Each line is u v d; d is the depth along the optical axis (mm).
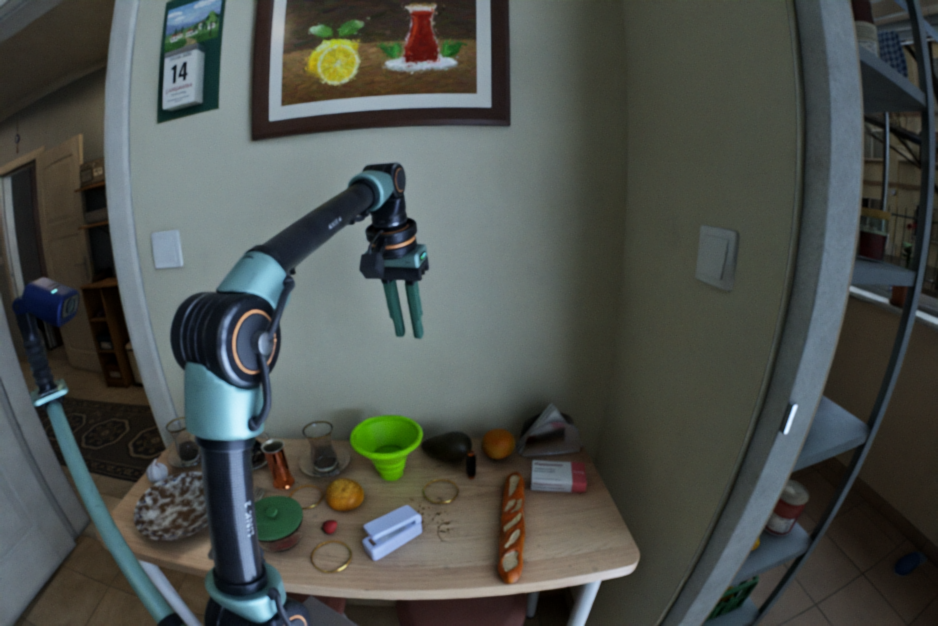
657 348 658
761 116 351
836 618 729
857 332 1387
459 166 708
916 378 1009
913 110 381
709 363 504
